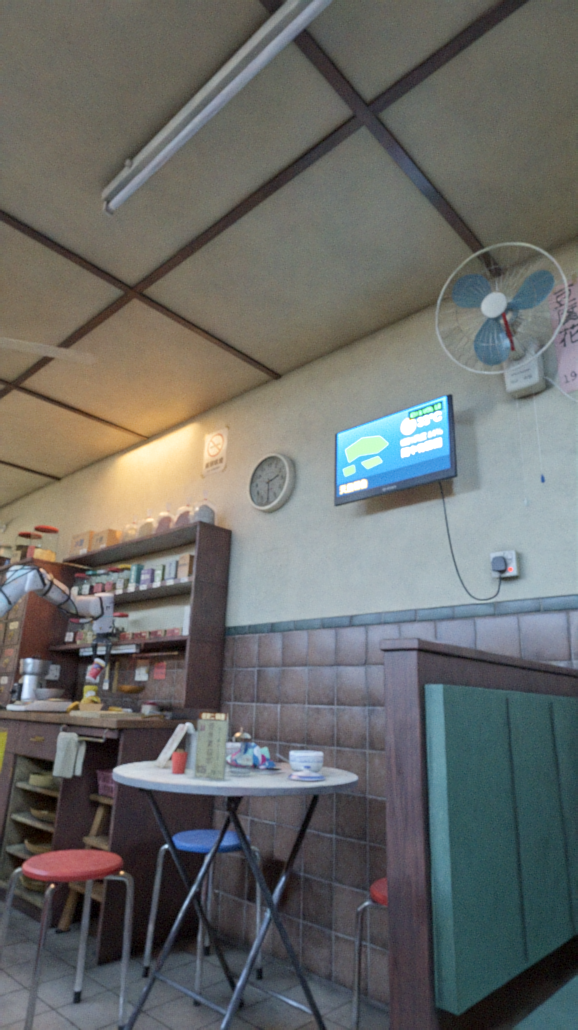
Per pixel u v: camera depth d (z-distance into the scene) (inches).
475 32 59.97
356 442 98.39
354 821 86.58
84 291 100.84
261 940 62.95
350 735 90.75
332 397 112.24
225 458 130.48
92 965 86.58
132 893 72.43
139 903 93.13
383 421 95.52
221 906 99.57
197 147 73.97
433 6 58.28
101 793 106.14
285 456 115.82
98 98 68.39
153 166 72.30
